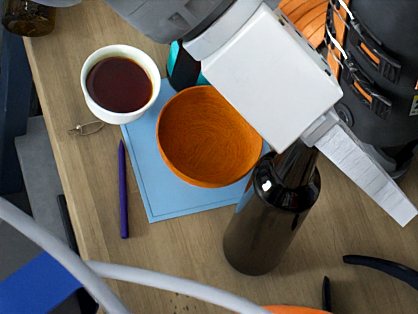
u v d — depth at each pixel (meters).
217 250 1.334
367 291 1.352
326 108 0.867
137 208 1.336
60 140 1.354
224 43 0.865
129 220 1.327
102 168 1.350
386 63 1.219
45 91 1.380
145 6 0.844
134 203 1.338
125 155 1.364
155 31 0.861
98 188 1.337
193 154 1.375
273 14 0.872
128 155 1.365
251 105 0.862
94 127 1.372
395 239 1.393
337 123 0.902
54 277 0.580
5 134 1.978
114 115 1.319
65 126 1.364
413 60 1.231
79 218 1.314
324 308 1.313
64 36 1.422
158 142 1.321
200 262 1.322
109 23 1.445
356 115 1.325
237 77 0.856
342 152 0.904
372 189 0.921
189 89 1.363
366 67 1.268
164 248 1.320
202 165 1.371
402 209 0.933
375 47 1.222
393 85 1.262
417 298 1.362
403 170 1.405
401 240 1.394
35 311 0.562
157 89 1.347
